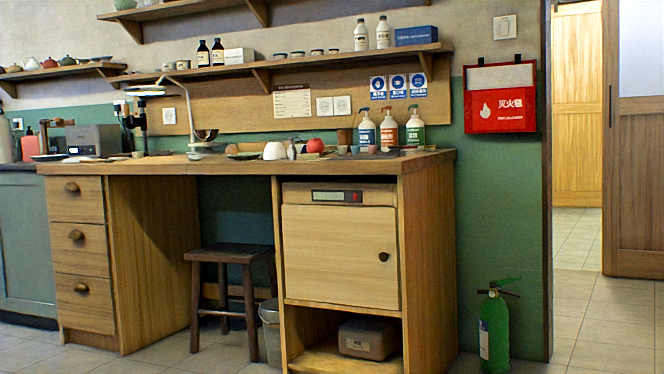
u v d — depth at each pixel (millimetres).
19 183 2962
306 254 2166
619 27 3368
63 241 2742
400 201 1967
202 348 2730
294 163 2104
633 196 3444
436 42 2388
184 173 2343
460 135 2448
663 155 3350
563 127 6010
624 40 3375
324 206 2107
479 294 2343
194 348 2669
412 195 2037
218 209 3077
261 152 2466
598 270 3716
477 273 2483
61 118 3544
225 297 2850
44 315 2994
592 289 3334
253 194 2964
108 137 3164
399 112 2537
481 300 2489
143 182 2768
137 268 2741
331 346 2417
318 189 2126
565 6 5861
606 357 2421
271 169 2152
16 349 2830
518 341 2438
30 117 3672
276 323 2417
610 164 3471
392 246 2004
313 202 2145
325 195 2113
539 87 2284
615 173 3465
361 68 2594
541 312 2381
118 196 2640
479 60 2353
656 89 3331
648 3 3300
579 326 2779
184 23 3036
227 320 2883
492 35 2342
